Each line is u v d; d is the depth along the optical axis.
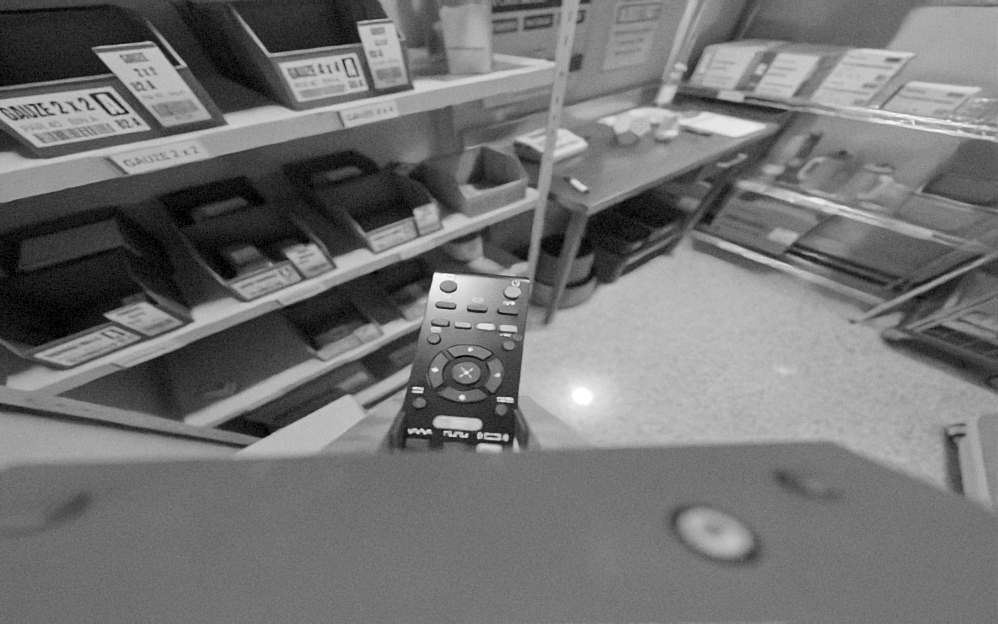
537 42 1.020
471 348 0.126
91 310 0.648
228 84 0.604
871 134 1.469
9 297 0.561
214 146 0.427
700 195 1.794
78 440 0.605
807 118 1.580
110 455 0.635
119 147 0.386
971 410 1.305
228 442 0.996
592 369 1.490
